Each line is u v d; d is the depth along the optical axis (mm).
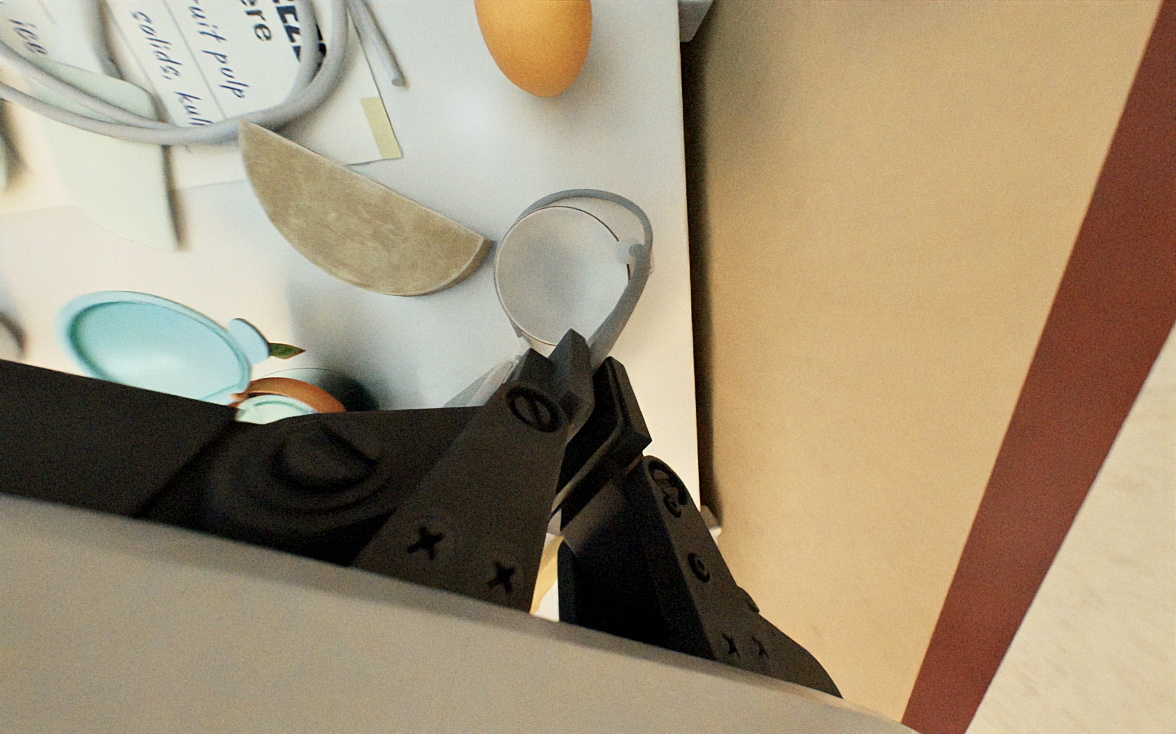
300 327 214
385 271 189
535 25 141
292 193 169
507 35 145
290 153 163
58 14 146
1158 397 83
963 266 118
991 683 134
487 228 217
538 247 204
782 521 270
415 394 244
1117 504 93
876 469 170
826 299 182
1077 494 100
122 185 169
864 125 144
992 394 116
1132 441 88
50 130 158
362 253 183
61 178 165
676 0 197
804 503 236
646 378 278
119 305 136
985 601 131
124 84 158
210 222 188
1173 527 84
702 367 382
